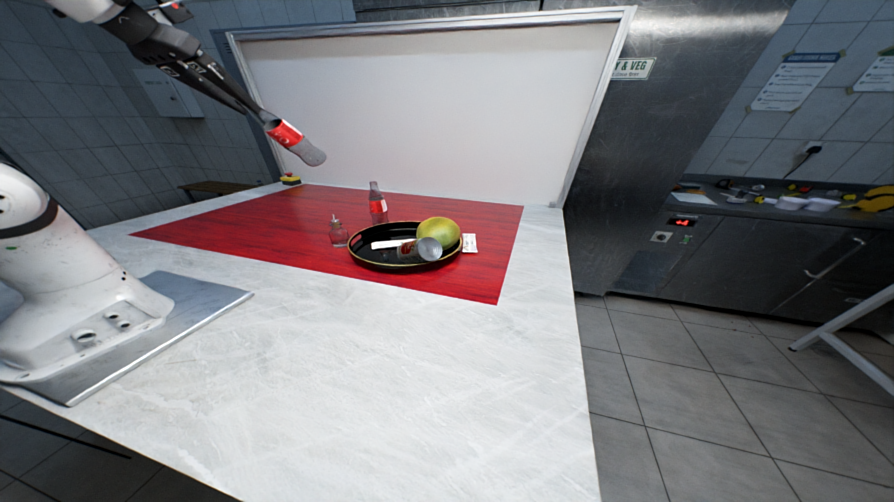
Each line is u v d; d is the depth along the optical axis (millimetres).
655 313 1667
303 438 347
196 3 1865
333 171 1466
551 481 312
